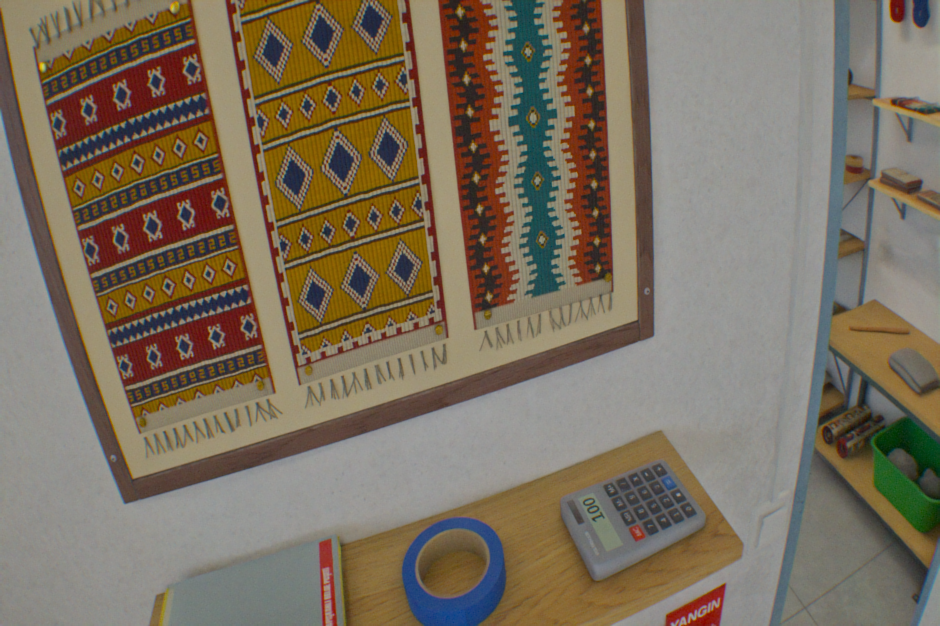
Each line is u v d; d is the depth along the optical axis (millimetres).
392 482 650
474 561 608
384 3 472
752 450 792
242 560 636
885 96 2035
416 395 603
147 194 469
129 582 608
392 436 631
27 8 386
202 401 546
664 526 573
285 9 453
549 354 627
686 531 572
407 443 638
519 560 599
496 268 579
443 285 576
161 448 553
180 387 534
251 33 451
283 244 518
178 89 449
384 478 646
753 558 884
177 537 605
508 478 689
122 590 609
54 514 555
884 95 2040
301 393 574
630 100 561
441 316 582
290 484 619
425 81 508
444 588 585
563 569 579
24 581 570
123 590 609
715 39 573
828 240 704
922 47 1771
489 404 648
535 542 615
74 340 488
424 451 647
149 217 476
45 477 538
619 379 683
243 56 456
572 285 607
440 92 514
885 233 2196
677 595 856
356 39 477
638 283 628
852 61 2183
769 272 694
